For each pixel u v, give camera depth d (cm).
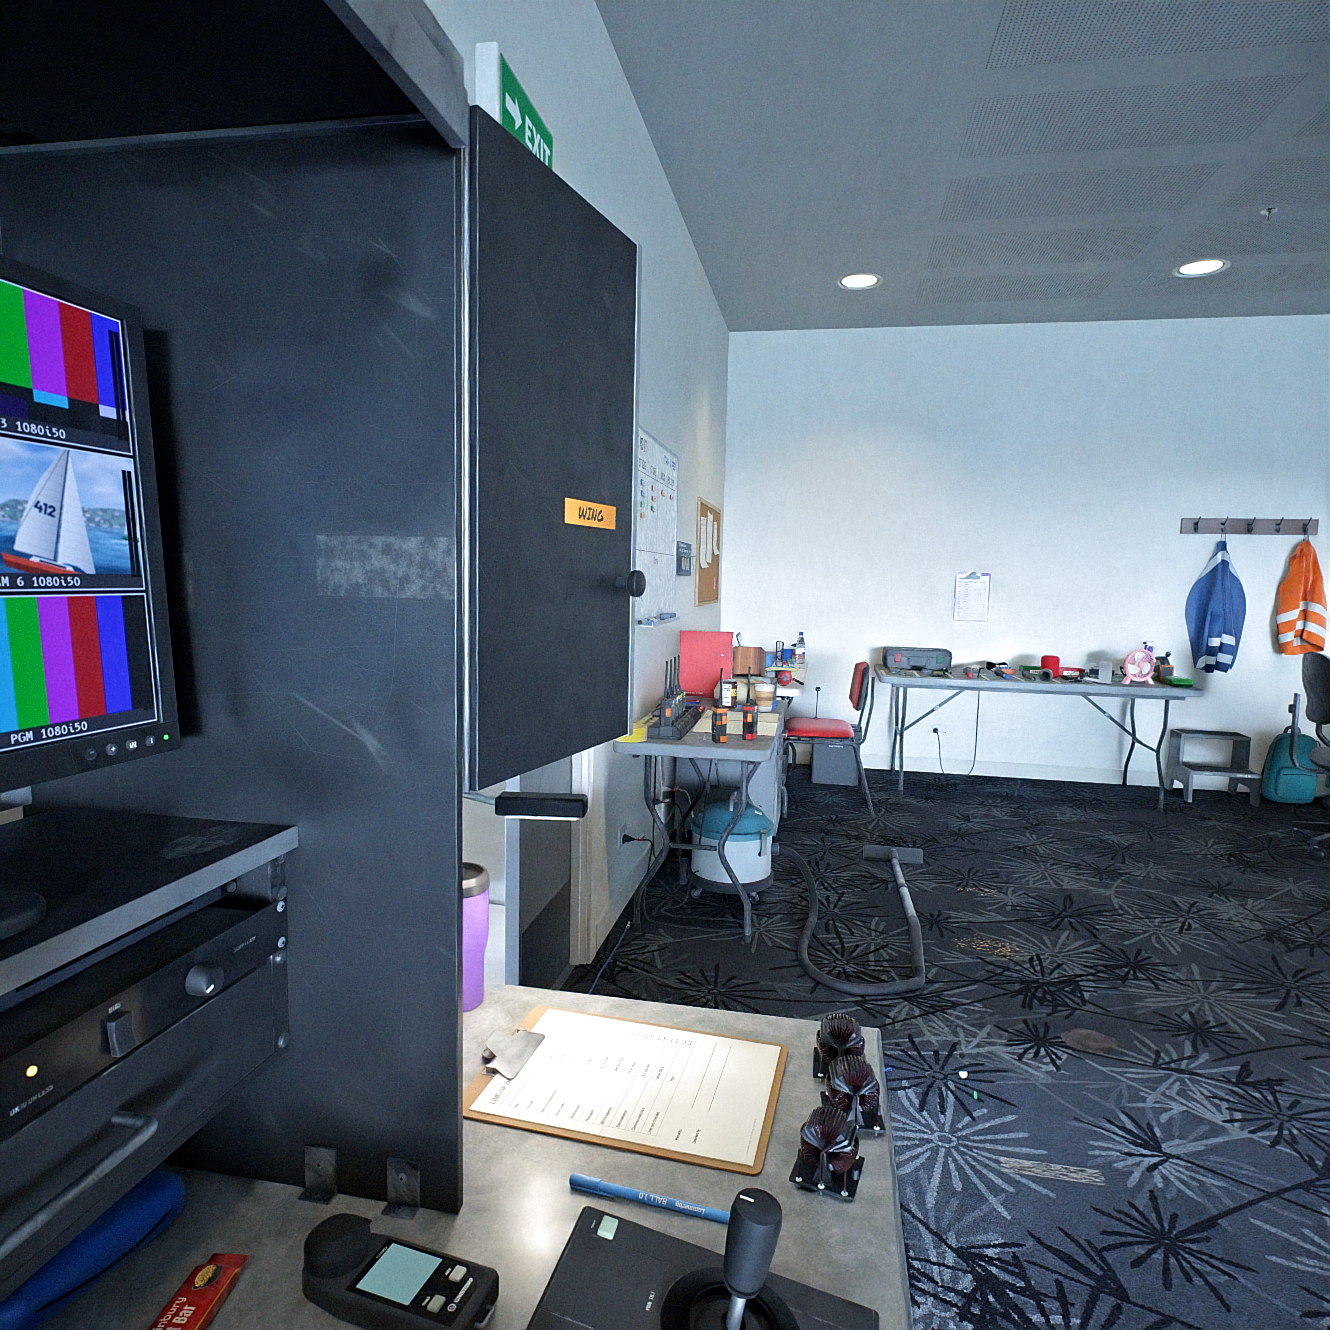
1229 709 541.9
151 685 64.6
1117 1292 155.7
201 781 73.4
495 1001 109.2
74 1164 52.5
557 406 78.1
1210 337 523.9
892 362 559.8
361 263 66.2
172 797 74.1
